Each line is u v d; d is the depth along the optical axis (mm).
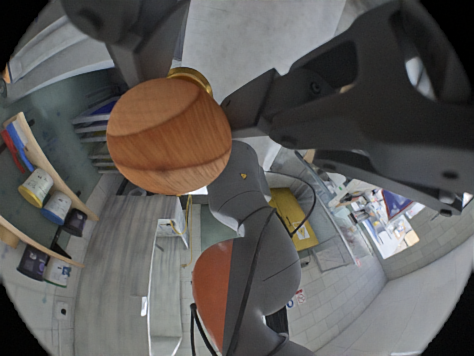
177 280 1246
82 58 120
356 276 1533
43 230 246
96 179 713
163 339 693
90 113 546
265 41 213
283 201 1981
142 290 501
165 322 880
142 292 494
